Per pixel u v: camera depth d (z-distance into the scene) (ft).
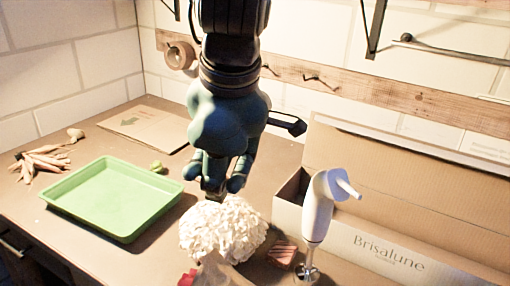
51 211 3.062
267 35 3.911
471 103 3.083
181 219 2.783
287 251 2.685
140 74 5.188
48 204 3.056
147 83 5.284
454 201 2.679
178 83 4.945
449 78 3.152
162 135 4.162
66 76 4.216
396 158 2.800
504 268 2.692
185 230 2.617
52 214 3.031
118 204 3.163
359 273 2.654
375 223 3.111
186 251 2.757
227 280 2.004
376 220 3.091
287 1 3.626
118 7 4.526
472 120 3.136
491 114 3.039
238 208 2.718
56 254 2.745
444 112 3.230
